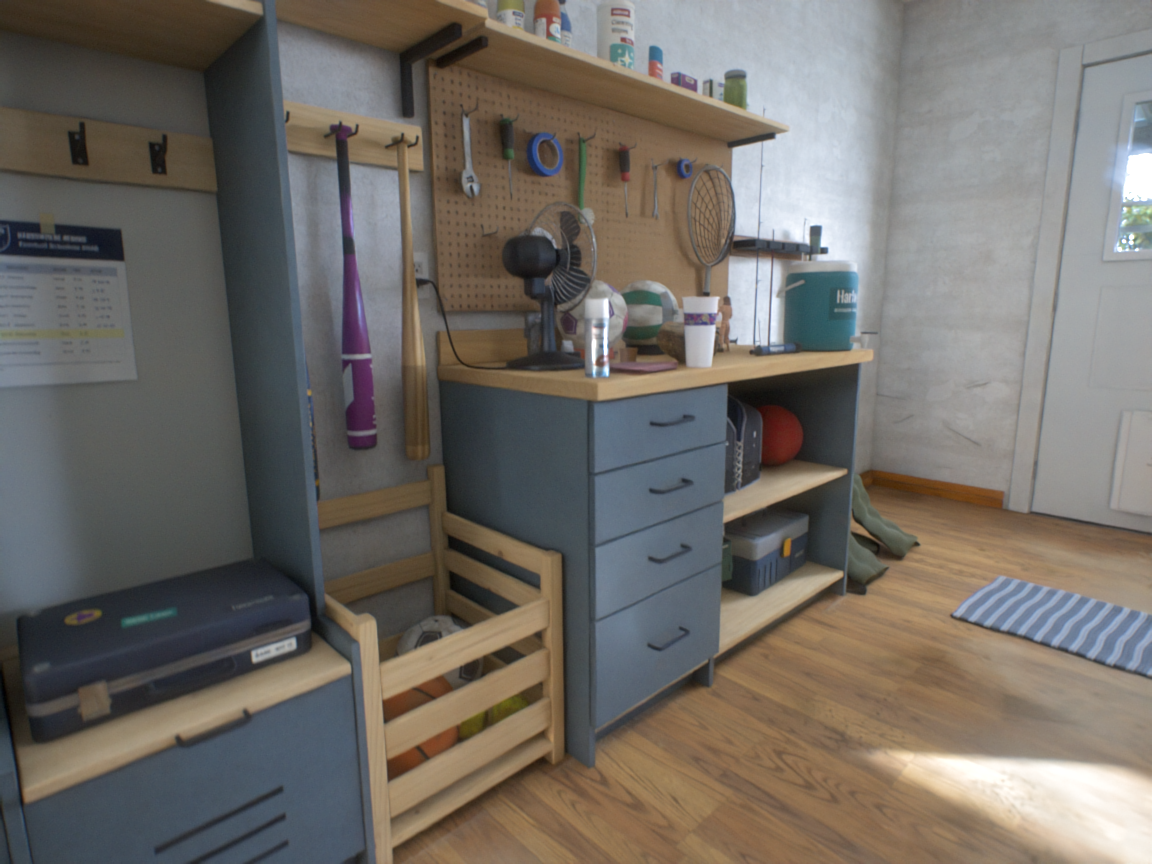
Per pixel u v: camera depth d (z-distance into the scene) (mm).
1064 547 2794
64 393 1187
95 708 930
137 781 913
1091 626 2099
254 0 1049
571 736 1515
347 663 1107
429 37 1450
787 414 2247
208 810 984
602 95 1874
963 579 2481
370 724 1153
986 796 1388
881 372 3685
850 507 2292
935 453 3535
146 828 929
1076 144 2938
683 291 2356
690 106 1985
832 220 3114
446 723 1274
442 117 1619
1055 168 2988
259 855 1047
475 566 1654
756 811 1353
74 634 1002
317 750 1094
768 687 1792
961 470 3453
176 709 983
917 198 3435
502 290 1808
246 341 1294
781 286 2871
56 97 1129
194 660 1017
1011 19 3048
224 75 1190
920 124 3380
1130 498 2952
